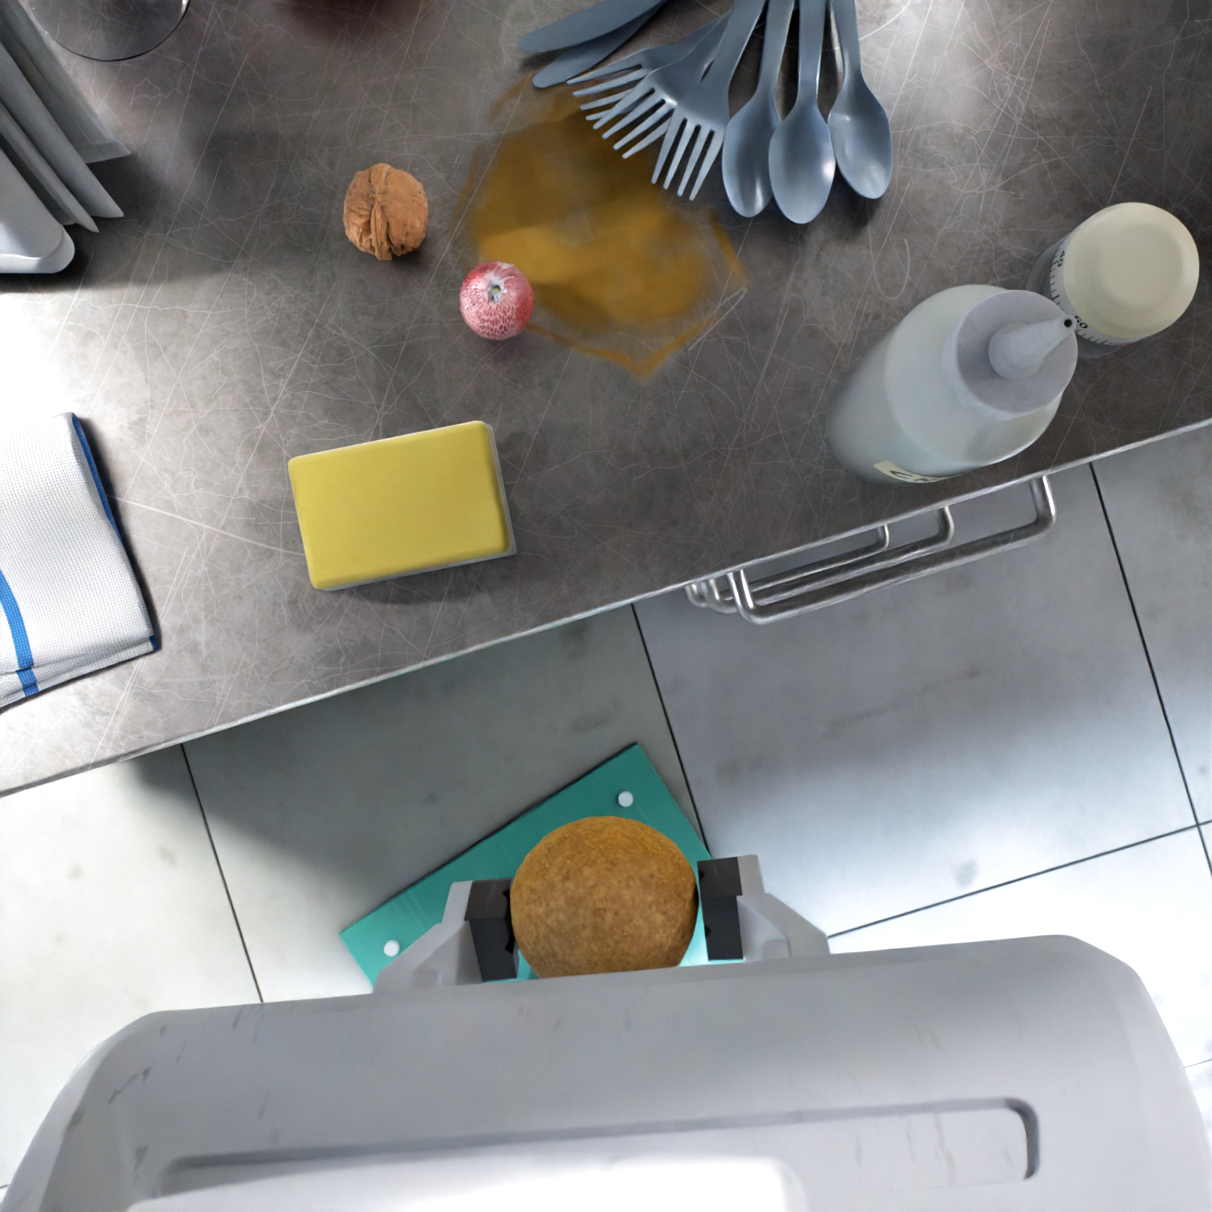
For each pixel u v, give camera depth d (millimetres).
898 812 1436
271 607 585
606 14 567
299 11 579
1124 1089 179
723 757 1436
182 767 1445
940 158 577
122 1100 207
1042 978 203
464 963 256
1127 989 199
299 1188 100
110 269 583
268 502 584
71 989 1453
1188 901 1434
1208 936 1435
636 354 581
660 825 1427
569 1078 198
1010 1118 181
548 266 580
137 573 586
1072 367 406
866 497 581
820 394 580
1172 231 515
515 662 1437
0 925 1452
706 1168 97
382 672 585
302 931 1448
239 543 585
